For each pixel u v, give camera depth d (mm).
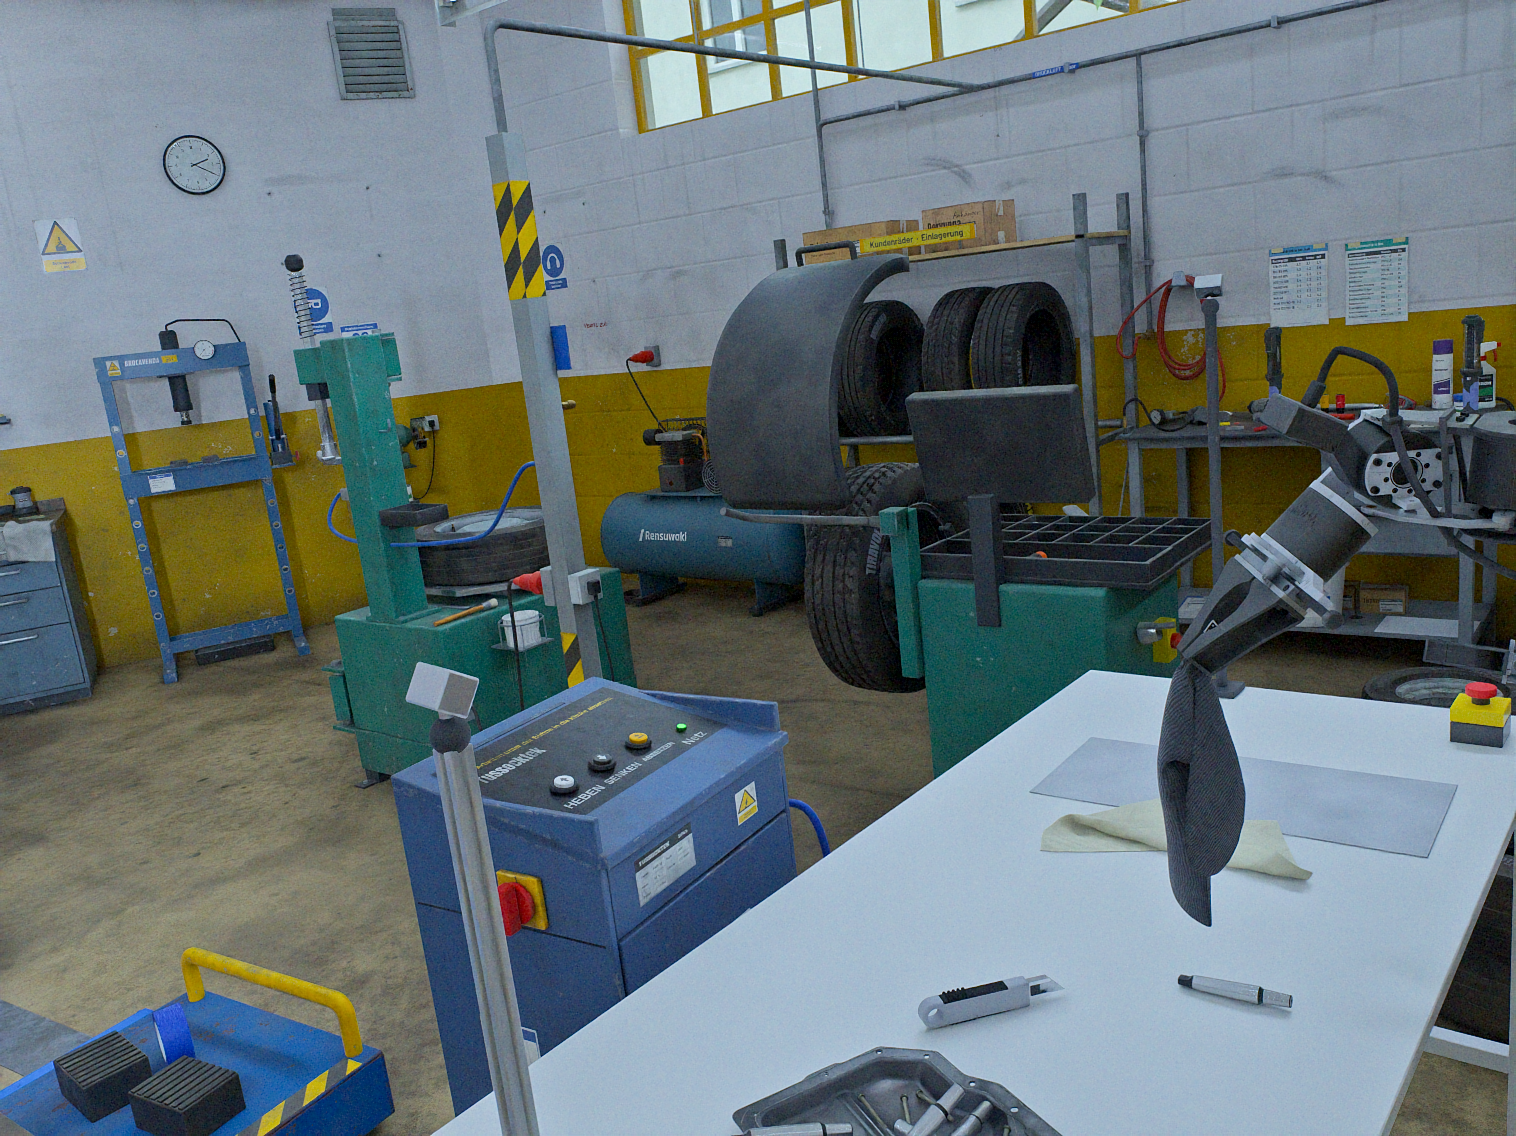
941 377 4918
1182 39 4621
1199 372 4874
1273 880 1458
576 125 6655
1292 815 1612
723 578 6218
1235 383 4858
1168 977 1287
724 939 1468
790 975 1373
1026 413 2703
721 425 3060
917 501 3282
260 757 4786
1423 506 839
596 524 7321
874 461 5996
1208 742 915
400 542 4028
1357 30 4312
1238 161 4654
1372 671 4326
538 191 6950
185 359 6091
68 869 3903
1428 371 4433
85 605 6486
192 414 6572
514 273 3232
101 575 6498
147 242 6359
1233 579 919
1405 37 4230
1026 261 5269
